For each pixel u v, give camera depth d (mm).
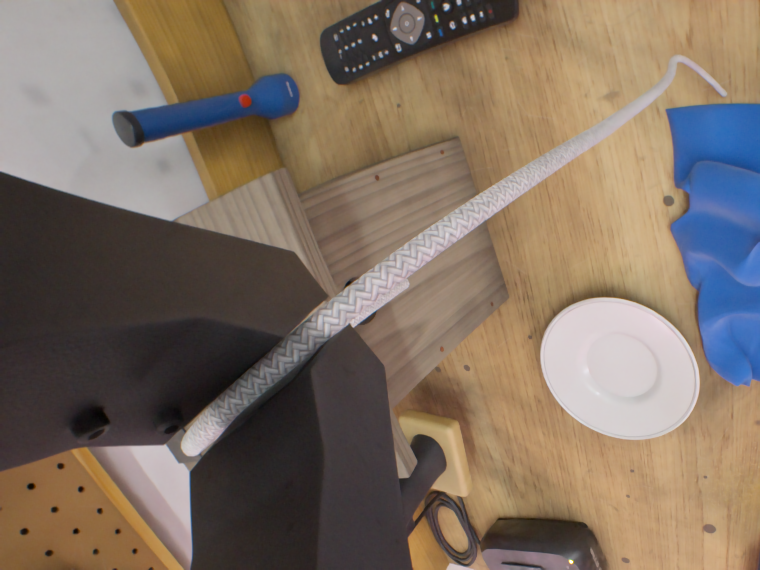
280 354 68
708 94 313
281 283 63
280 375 70
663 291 424
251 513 55
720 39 286
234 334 51
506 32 329
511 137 385
